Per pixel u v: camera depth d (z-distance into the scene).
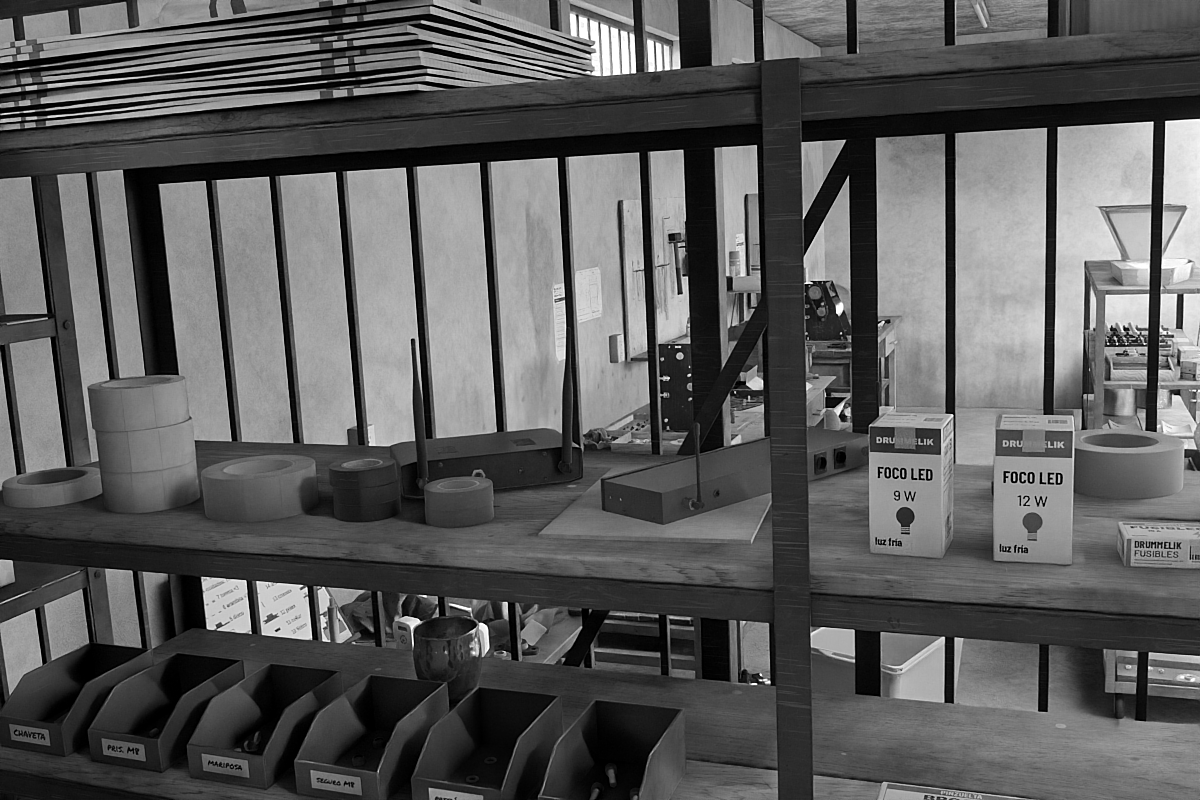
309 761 1.320
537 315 4.494
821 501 1.262
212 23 1.172
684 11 1.440
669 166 6.007
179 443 1.370
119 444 1.340
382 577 1.189
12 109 1.308
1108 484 1.214
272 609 2.787
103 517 1.344
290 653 1.729
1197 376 4.760
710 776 1.302
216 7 1.225
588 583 1.110
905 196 9.797
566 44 1.422
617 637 5.113
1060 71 0.893
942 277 9.806
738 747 1.367
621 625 4.759
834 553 1.079
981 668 4.588
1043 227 9.464
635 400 5.569
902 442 1.043
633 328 5.435
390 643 2.881
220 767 1.335
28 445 2.256
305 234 3.090
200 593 1.849
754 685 1.537
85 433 1.780
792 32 8.772
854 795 1.244
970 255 9.698
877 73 0.942
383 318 3.459
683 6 1.439
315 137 1.128
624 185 5.382
